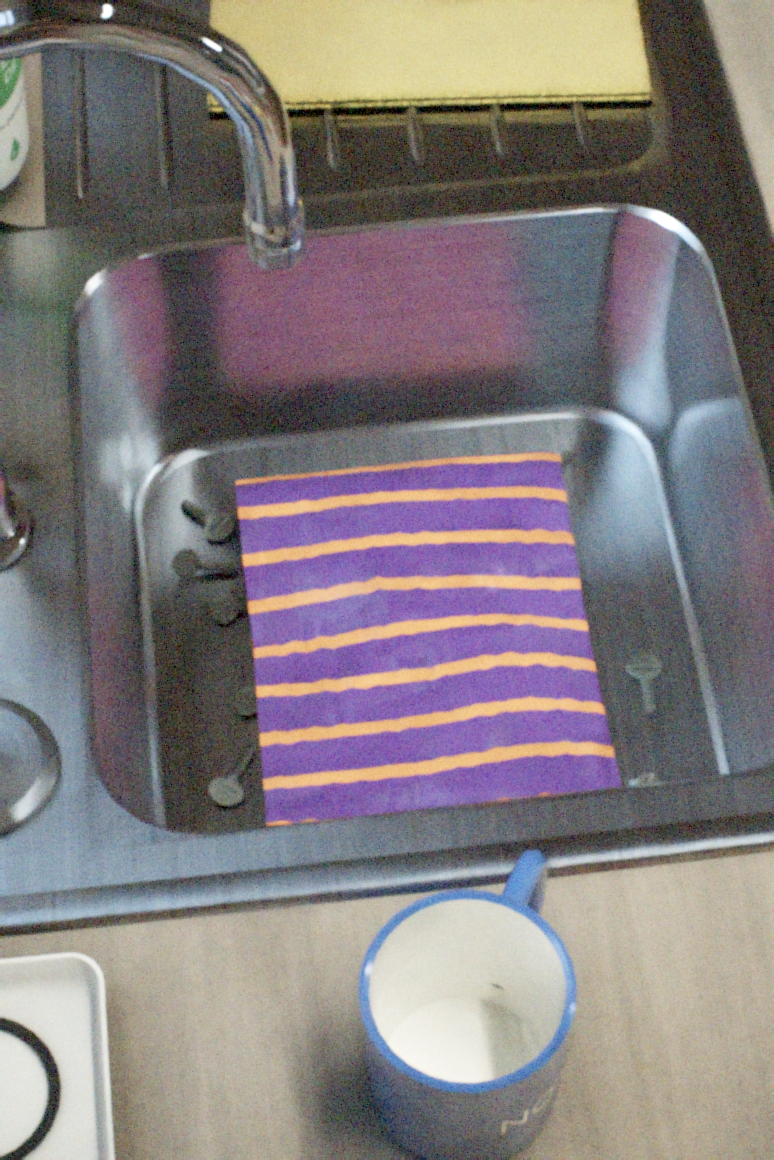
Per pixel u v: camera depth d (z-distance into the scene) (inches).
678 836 36.60
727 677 44.05
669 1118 34.04
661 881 36.32
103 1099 33.81
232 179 45.43
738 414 42.12
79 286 43.53
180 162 45.72
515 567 46.43
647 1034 34.82
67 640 38.94
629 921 35.92
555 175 45.20
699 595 45.87
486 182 45.04
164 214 44.58
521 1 47.95
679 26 47.53
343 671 45.08
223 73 31.07
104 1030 34.04
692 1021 34.94
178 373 46.87
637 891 36.22
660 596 46.46
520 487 47.28
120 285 44.30
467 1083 30.50
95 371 44.47
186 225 44.39
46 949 35.75
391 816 36.95
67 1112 34.09
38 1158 33.67
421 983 34.13
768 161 45.37
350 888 36.16
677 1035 34.81
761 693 41.69
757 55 47.15
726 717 44.30
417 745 44.11
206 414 48.06
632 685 45.26
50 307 43.23
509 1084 30.50
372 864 36.41
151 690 45.27
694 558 46.10
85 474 41.35
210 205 45.02
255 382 47.45
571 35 47.19
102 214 44.94
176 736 44.72
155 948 35.75
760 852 36.57
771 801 37.01
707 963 35.49
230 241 44.22
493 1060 34.37
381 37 47.28
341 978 35.43
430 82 46.39
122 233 44.29
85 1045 34.69
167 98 46.76
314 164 45.64
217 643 45.94
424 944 33.03
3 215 44.76
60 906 36.01
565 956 31.52
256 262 34.61
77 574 39.72
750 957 35.53
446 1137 32.24
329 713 44.61
